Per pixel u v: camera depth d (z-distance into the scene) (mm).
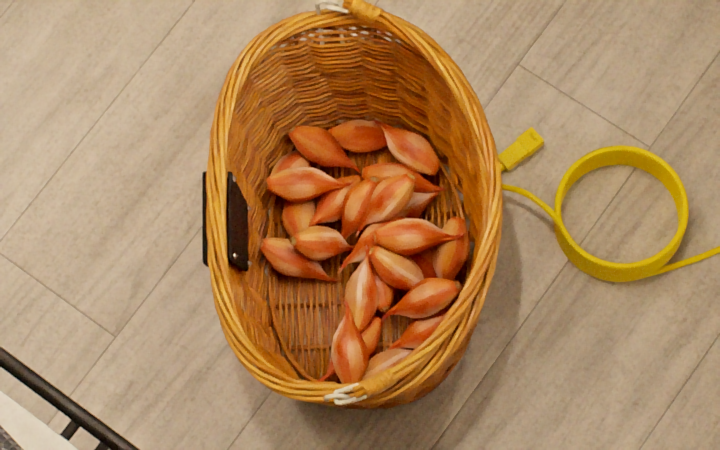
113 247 2057
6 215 2080
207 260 1822
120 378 2008
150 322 2026
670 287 1987
